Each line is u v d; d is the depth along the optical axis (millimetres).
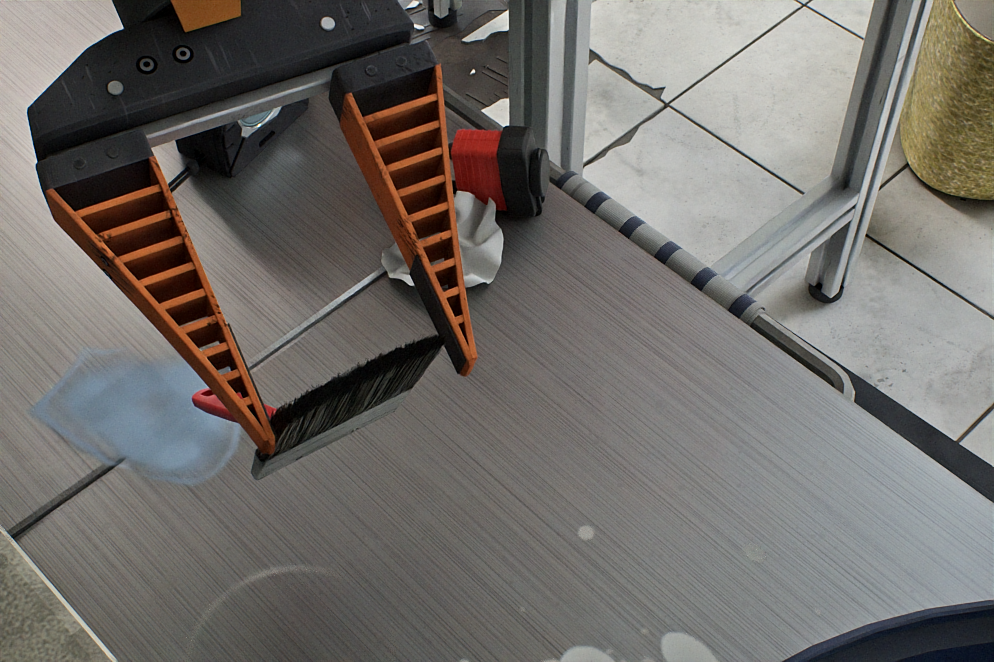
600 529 684
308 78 550
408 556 676
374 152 536
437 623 655
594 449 713
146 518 691
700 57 2206
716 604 659
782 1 2286
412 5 2295
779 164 2060
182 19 523
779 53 2209
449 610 659
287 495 698
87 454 714
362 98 551
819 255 1844
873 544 677
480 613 657
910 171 2049
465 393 735
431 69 554
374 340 757
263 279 785
